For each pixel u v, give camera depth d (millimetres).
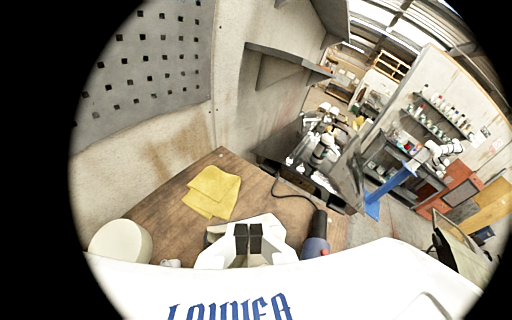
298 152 624
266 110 718
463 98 1198
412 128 1880
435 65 1190
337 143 847
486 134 1205
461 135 1478
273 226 329
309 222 411
